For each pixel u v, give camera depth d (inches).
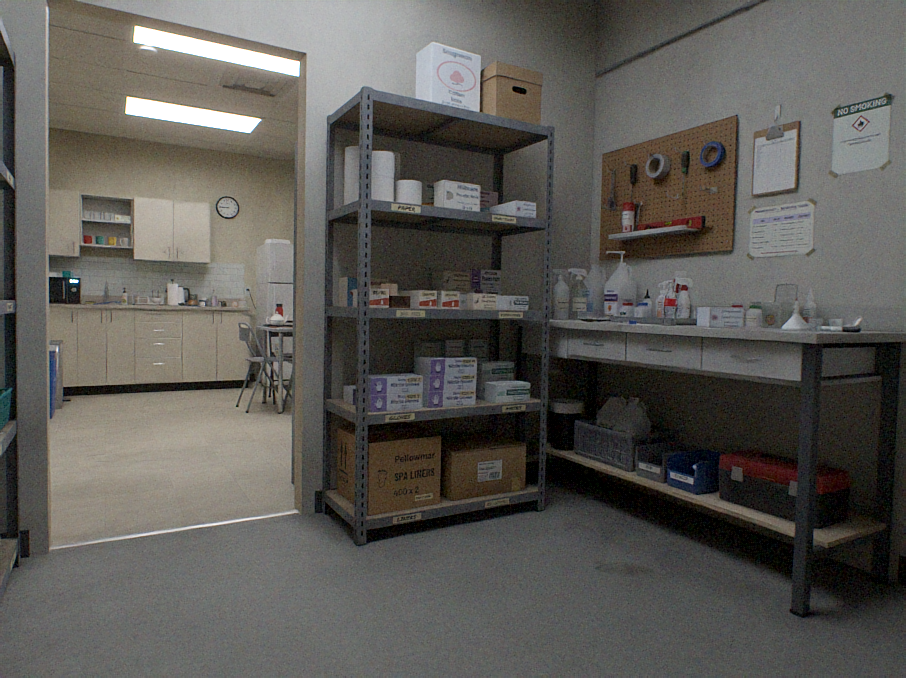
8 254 82.70
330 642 66.95
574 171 135.25
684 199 115.01
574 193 135.54
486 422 126.48
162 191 266.54
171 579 81.27
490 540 97.60
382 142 111.92
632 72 127.42
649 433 110.29
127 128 244.76
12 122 82.21
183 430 176.24
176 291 251.35
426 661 63.74
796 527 74.99
